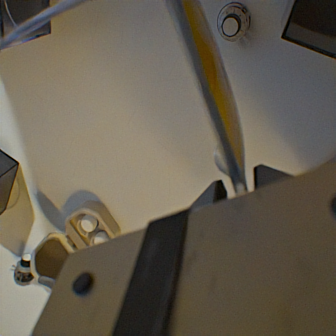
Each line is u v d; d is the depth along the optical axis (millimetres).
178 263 86
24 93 418
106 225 437
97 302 90
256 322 64
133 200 435
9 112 434
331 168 85
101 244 110
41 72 402
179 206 421
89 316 88
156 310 75
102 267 101
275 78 338
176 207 422
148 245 96
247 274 73
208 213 95
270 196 88
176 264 86
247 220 86
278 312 63
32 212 488
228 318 68
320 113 339
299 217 78
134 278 88
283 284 67
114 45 367
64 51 384
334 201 74
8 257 536
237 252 79
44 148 441
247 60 338
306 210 78
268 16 319
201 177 398
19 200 485
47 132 431
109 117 400
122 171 423
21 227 504
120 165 421
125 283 91
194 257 85
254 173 143
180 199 417
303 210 79
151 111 384
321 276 65
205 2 329
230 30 298
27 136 441
